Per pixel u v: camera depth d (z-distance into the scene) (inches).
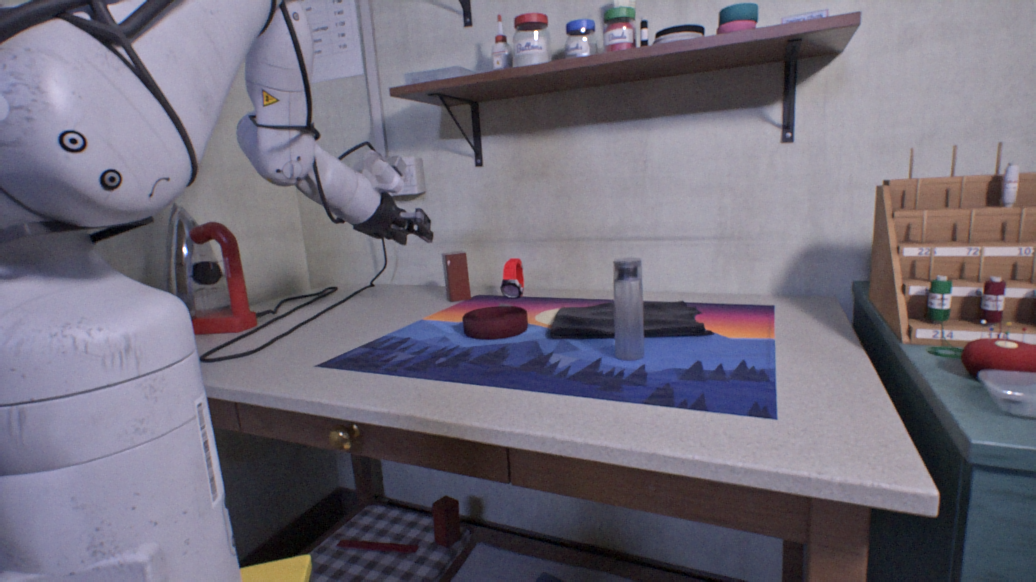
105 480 9.02
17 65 7.40
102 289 9.92
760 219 39.29
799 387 22.65
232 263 37.42
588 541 51.38
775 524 18.96
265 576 13.81
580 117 43.17
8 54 7.41
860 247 37.07
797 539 18.75
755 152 38.51
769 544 44.12
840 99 35.76
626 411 21.37
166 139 9.26
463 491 56.53
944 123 33.78
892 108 34.71
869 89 35.00
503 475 23.46
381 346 32.31
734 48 31.86
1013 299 23.27
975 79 32.73
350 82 51.60
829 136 36.45
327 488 62.59
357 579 45.44
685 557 47.51
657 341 29.96
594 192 43.99
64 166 7.77
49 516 8.75
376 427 26.03
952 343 23.00
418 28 47.43
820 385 22.72
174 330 9.99
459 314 39.17
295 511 58.37
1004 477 15.36
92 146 7.96
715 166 39.80
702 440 18.69
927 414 19.96
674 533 47.46
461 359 28.96
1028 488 15.18
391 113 50.43
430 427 22.10
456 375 26.55
